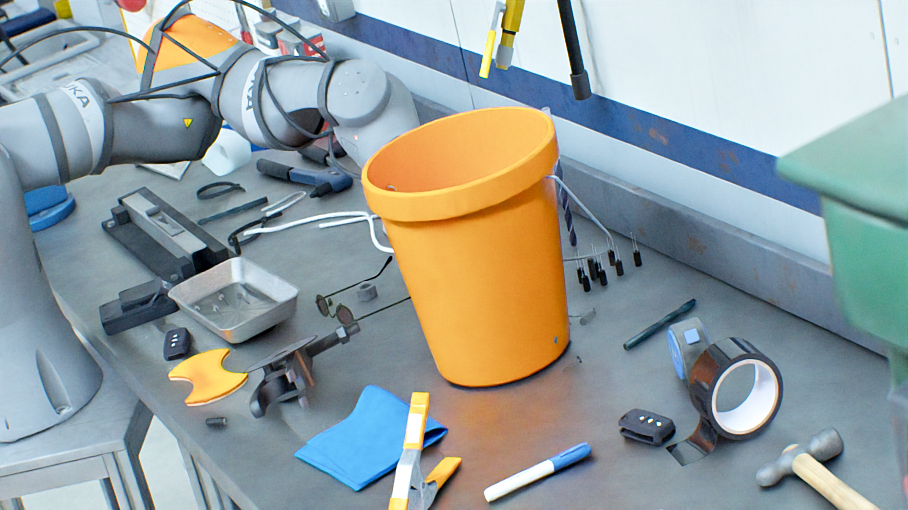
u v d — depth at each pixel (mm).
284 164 3276
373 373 2425
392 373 2410
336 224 2938
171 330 2684
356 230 2899
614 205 2591
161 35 2826
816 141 928
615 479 2024
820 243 2189
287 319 2658
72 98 2756
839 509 1839
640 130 2499
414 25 3096
